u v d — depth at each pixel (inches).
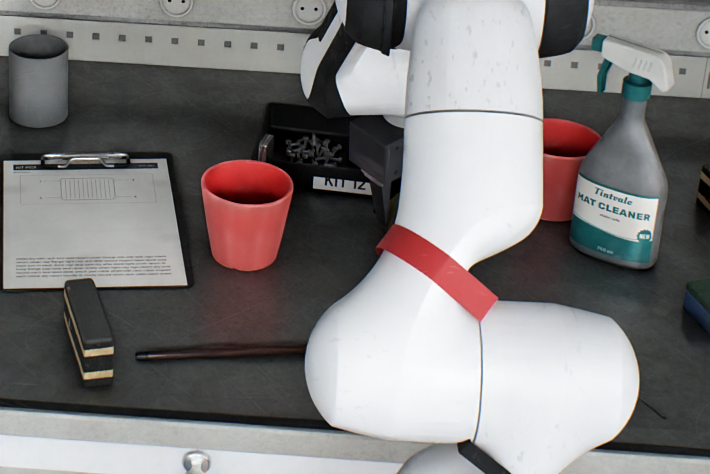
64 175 88.98
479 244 53.65
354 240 84.50
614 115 97.33
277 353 75.59
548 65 99.80
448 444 57.00
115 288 79.89
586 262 83.39
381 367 52.69
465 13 55.21
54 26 100.90
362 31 59.15
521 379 52.52
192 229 84.93
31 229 84.17
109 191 87.68
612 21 96.37
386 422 53.04
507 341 52.93
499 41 54.84
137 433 72.05
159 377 74.05
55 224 84.66
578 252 84.18
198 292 79.99
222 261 81.89
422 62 55.59
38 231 84.03
